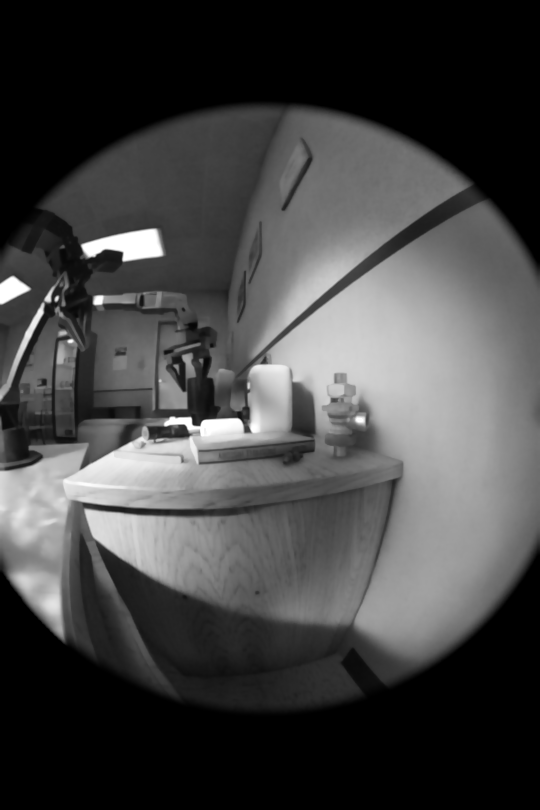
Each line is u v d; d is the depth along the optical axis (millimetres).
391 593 224
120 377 3273
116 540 186
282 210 644
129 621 270
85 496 167
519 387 98
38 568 68
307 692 159
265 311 1000
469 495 150
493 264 91
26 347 274
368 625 242
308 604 249
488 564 93
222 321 3662
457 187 72
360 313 342
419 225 166
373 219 246
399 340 263
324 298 460
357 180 235
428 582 166
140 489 184
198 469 258
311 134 284
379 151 139
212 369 3657
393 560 245
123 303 383
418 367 234
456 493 168
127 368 3299
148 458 279
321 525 244
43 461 325
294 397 677
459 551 140
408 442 255
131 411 3041
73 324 210
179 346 501
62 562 94
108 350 3187
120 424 718
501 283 91
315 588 249
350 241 325
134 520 192
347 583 264
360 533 260
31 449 395
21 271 1176
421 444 232
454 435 181
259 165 1022
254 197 1275
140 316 3305
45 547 97
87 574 321
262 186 993
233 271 2750
